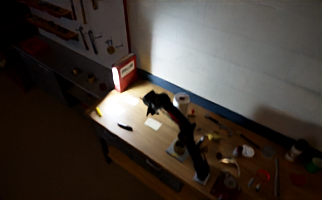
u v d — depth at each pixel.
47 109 2.994
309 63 1.144
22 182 2.218
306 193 1.300
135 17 1.724
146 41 1.809
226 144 1.554
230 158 1.447
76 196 2.123
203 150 1.512
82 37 2.304
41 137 2.641
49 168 2.338
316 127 1.331
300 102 1.300
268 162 1.452
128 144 1.567
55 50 2.667
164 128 1.654
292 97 1.312
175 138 1.586
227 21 1.283
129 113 1.764
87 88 2.139
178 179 1.388
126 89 1.988
